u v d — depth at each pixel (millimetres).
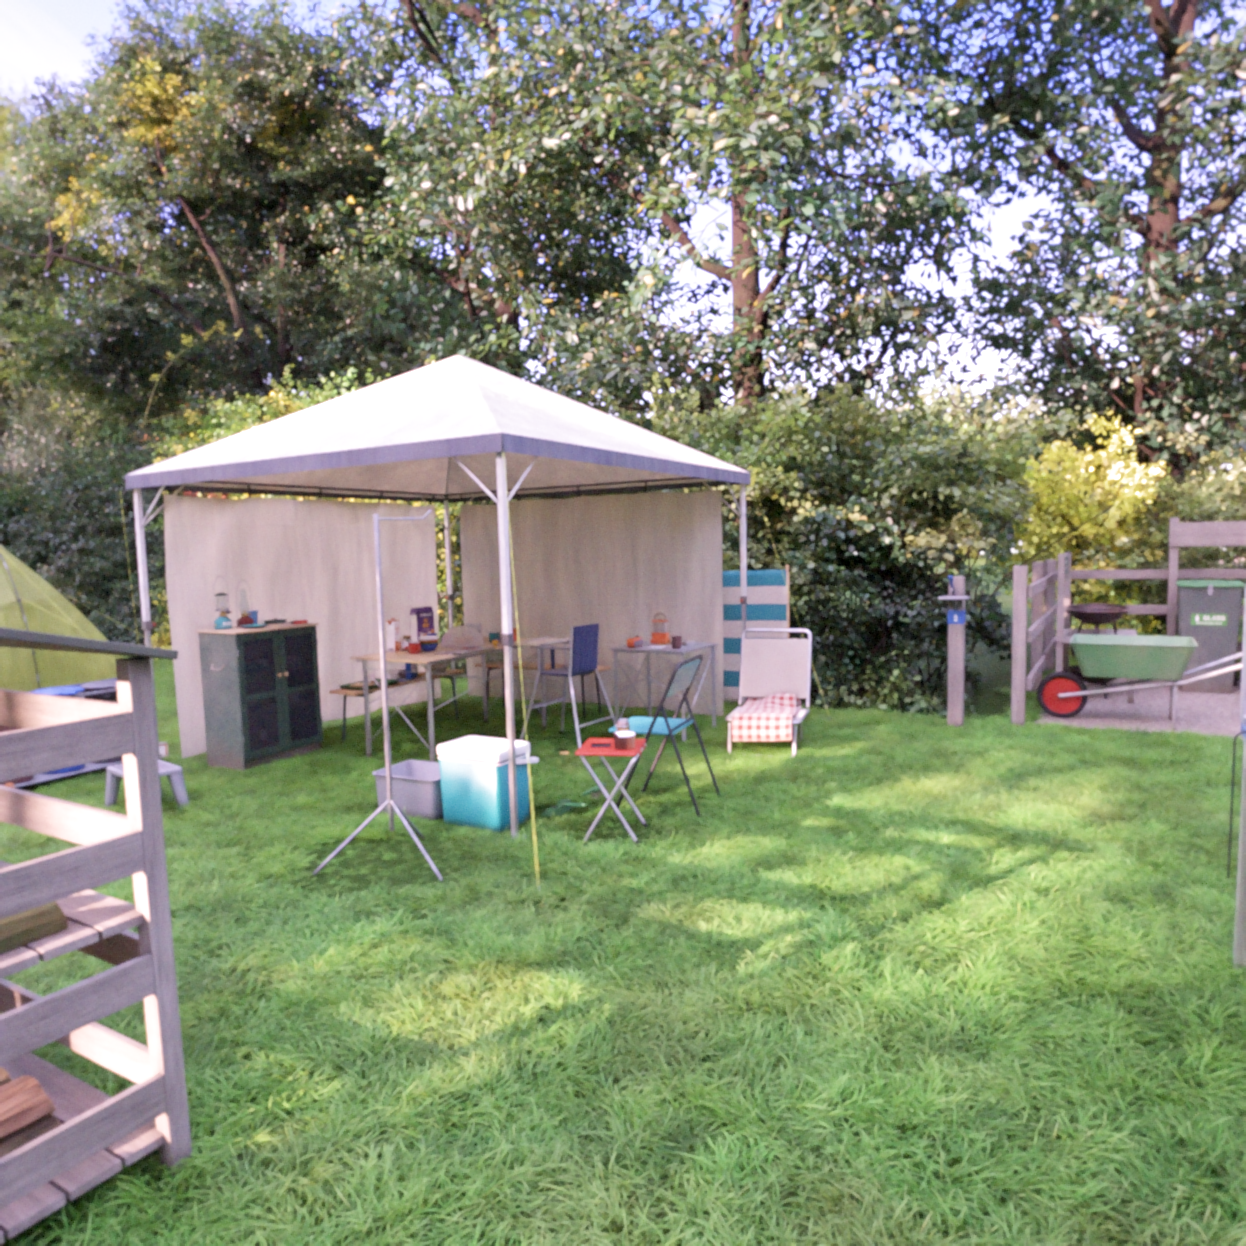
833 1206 1776
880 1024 2464
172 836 4316
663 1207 1798
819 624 7670
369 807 4744
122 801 4903
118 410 16181
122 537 12027
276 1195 1857
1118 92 12617
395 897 3435
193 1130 2056
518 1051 2378
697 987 2720
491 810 4297
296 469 4627
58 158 14481
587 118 11243
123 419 17500
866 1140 1967
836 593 7182
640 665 7121
